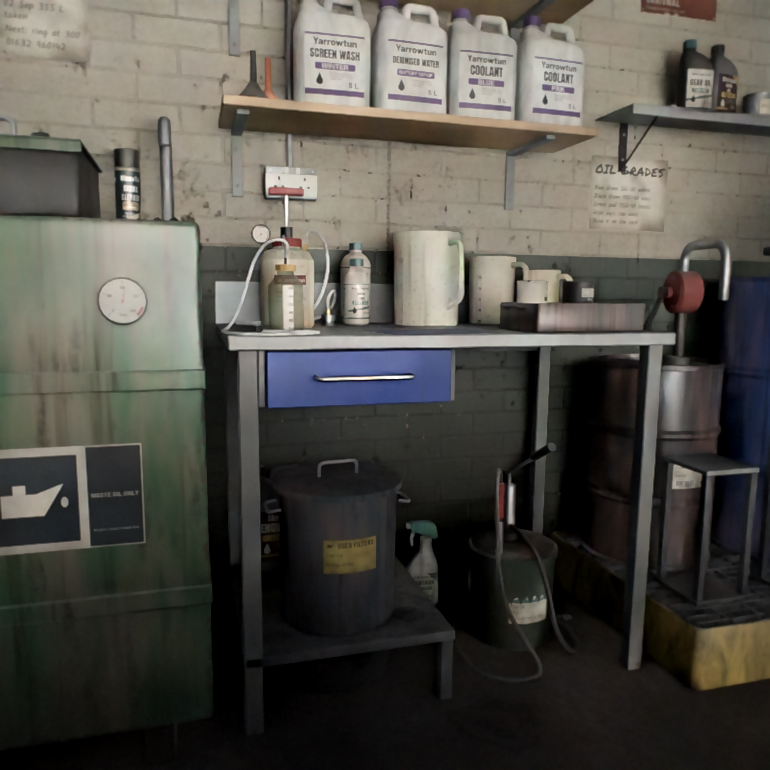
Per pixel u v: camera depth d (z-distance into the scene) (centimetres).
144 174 184.0
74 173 121.5
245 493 142.4
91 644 130.9
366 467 174.2
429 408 217.1
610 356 228.3
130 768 139.7
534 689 169.1
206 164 188.1
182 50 182.3
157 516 131.0
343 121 176.3
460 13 182.7
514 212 215.9
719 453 221.2
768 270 247.1
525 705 162.4
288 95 189.6
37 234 118.4
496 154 211.5
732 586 188.1
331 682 163.7
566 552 224.3
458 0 190.3
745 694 167.8
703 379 194.6
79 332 122.6
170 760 140.8
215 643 189.9
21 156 118.7
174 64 182.3
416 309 186.0
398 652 186.0
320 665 161.7
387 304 205.9
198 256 126.8
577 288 163.1
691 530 201.0
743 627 169.6
